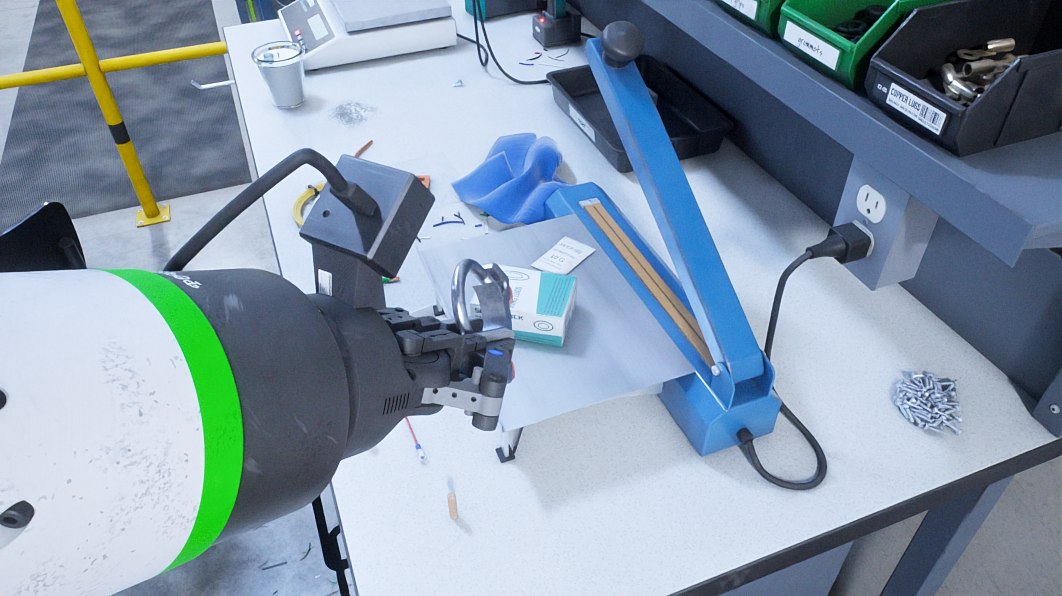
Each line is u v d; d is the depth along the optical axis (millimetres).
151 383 218
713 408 751
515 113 1350
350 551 716
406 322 399
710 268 759
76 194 2822
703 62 1283
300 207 1128
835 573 982
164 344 227
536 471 780
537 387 764
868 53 662
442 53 1543
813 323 938
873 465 780
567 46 1560
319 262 332
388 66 1501
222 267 2498
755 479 769
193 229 2658
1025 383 848
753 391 759
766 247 1053
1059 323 791
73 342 207
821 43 686
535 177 1122
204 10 4164
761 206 1126
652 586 686
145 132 3163
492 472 780
